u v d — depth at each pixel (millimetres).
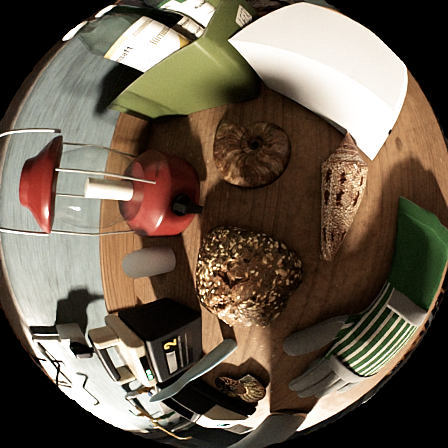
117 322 155
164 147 267
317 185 144
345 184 102
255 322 156
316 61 59
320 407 82
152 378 129
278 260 139
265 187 173
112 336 127
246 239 156
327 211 119
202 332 215
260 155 162
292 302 151
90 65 154
